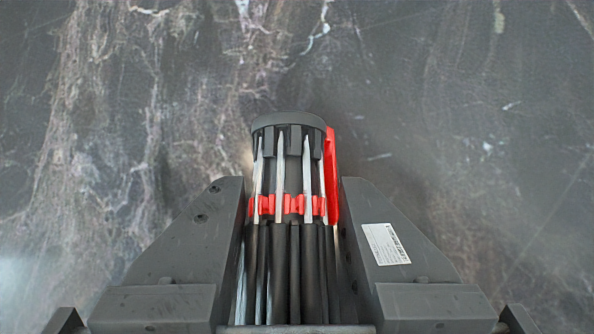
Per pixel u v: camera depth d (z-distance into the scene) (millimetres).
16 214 199
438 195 184
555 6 202
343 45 206
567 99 190
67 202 198
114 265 188
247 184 193
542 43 197
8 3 231
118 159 201
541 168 183
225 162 196
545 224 177
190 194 194
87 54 218
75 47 220
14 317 186
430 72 199
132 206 195
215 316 99
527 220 178
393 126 194
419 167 188
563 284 170
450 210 182
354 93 199
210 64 210
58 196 199
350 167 190
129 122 206
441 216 181
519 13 202
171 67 212
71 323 98
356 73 202
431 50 202
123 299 96
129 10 223
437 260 122
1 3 231
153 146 202
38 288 189
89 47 219
